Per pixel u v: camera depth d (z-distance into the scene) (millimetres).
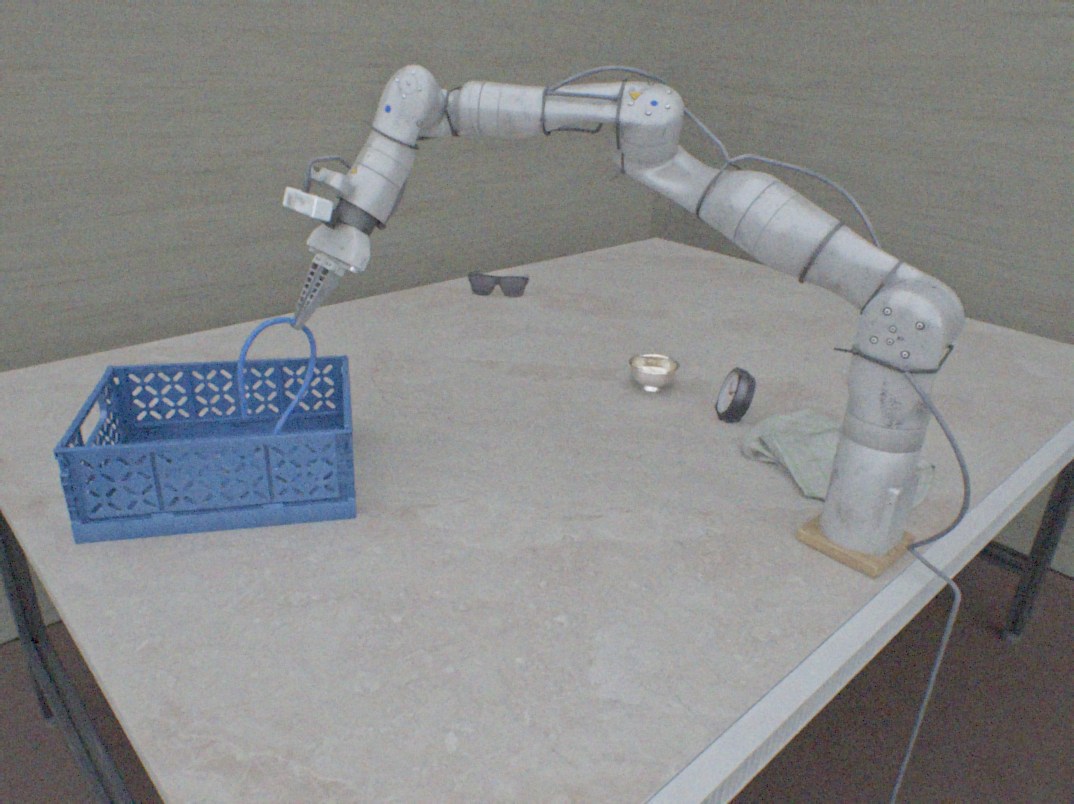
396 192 1081
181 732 713
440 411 1324
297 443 967
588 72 999
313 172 1044
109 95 1609
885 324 870
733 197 963
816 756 1643
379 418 1291
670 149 1041
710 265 2245
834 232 927
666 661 818
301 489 995
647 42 2634
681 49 2683
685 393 1433
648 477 1156
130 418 1155
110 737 1614
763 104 2521
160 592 883
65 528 984
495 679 785
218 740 707
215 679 771
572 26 2387
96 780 1264
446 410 1329
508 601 893
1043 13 1938
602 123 1059
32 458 1132
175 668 782
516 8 2225
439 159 2214
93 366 1431
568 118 1025
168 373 1146
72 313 1696
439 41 2090
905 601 928
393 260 2220
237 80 1770
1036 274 2094
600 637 846
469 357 1546
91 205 1652
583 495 1103
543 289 1971
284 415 1129
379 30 1964
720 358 1597
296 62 1848
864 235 2397
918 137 2215
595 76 2522
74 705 1397
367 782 674
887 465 925
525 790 673
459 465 1164
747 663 820
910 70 2185
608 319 1786
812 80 2388
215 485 966
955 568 1045
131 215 1712
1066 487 1803
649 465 1188
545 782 681
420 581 918
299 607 869
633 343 1654
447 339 1629
